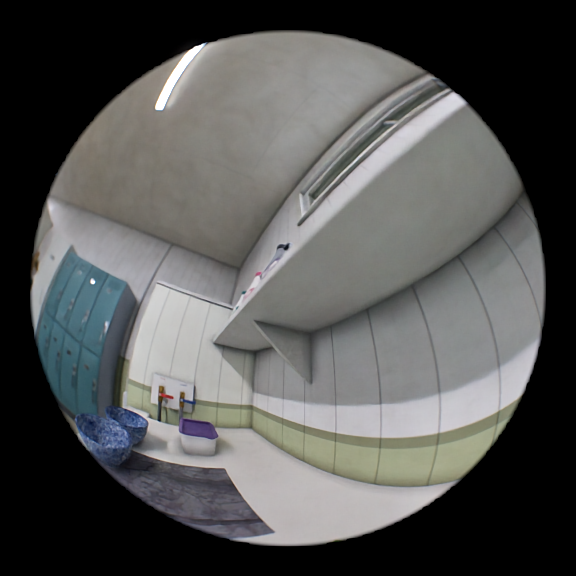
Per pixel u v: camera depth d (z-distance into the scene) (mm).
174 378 547
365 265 234
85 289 613
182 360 619
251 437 481
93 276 723
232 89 462
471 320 136
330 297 321
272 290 302
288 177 1319
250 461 268
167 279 1729
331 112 702
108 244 1197
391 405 213
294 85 481
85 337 485
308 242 202
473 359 108
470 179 63
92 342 538
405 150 82
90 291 664
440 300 208
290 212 1226
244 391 722
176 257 1940
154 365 512
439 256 195
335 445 255
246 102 617
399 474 83
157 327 609
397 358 254
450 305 186
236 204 1570
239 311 393
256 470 219
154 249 1743
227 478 153
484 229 109
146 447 129
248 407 681
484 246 120
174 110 466
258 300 337
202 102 507
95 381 396
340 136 903
